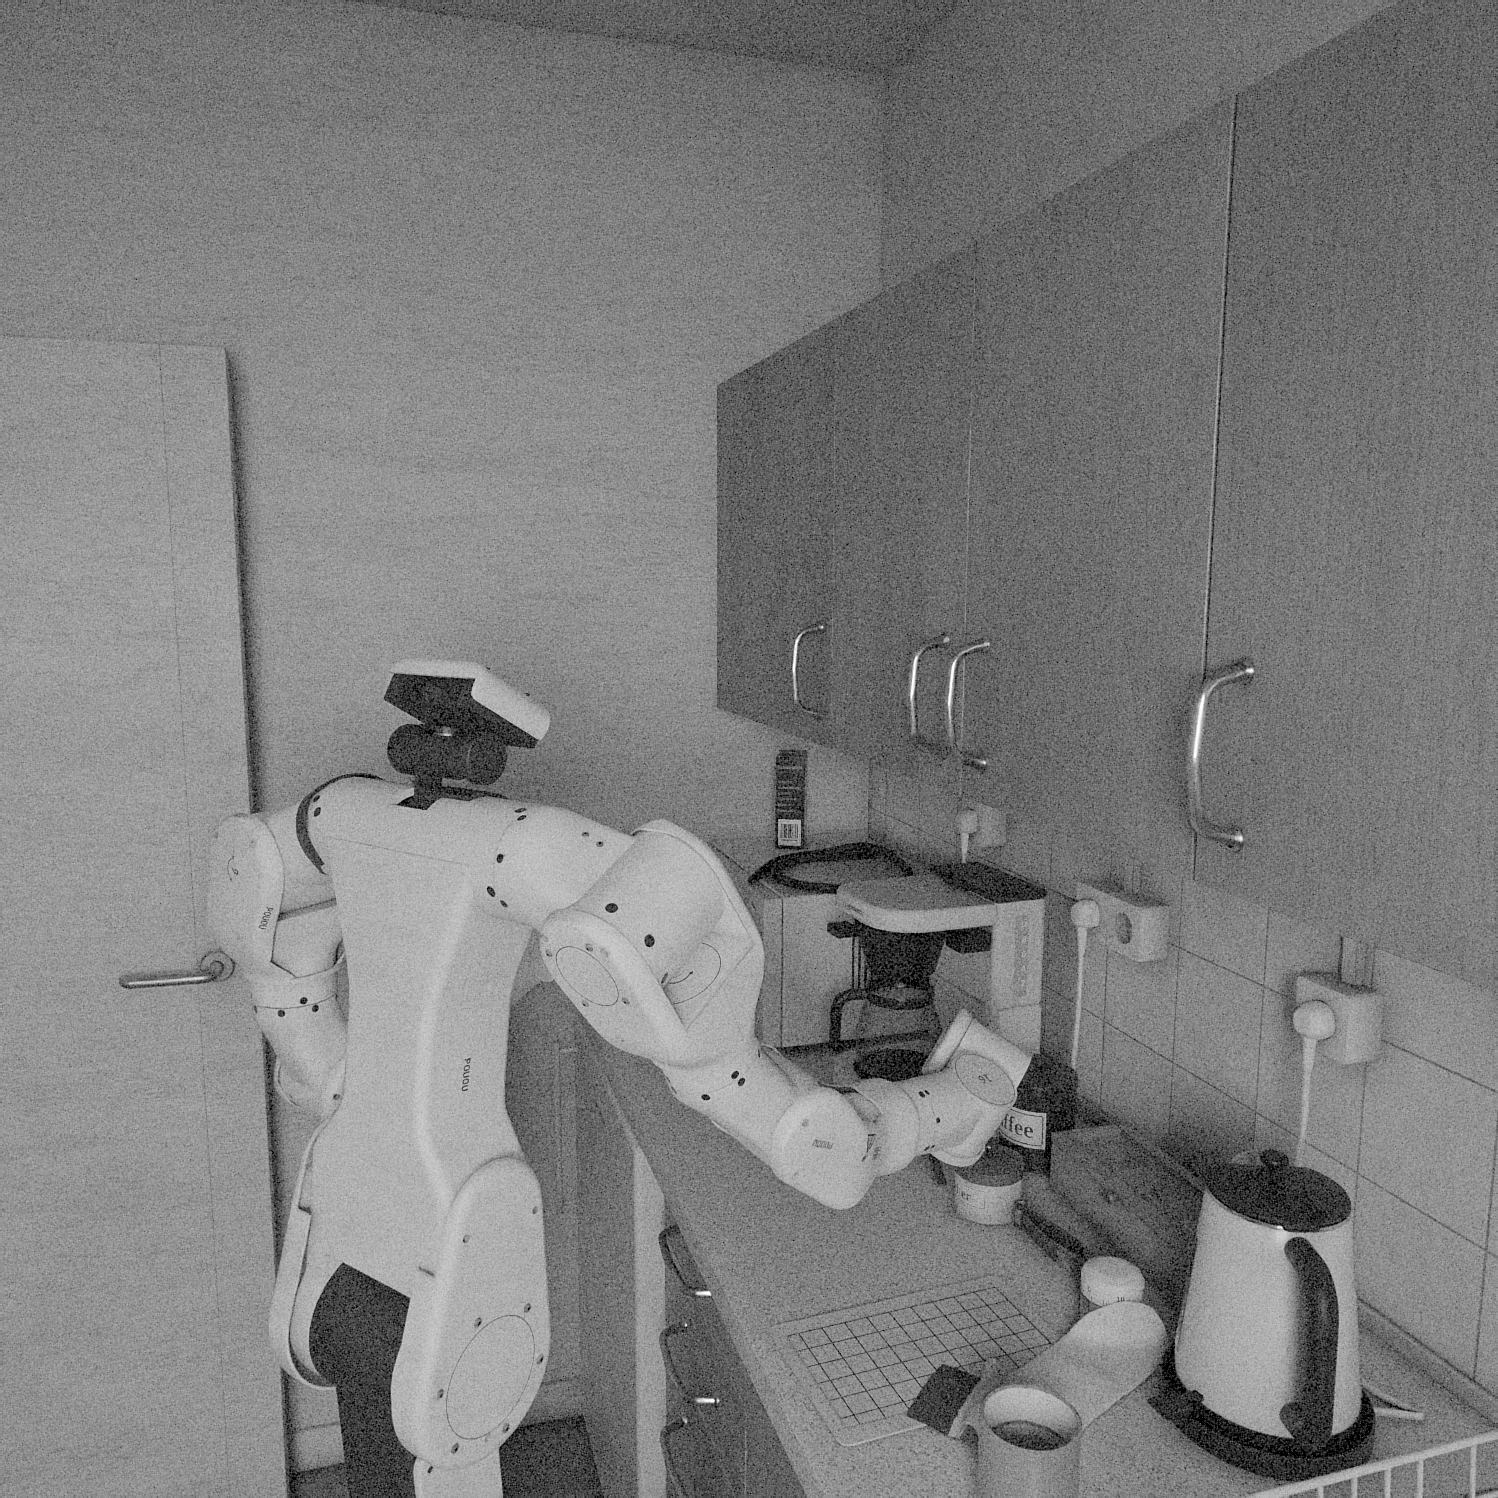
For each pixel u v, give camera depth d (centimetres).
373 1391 103.3
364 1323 105.1
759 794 236.0
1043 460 115.3
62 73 186.2
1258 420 87.4
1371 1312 121.2
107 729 182.3
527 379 212.7
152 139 190.9
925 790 217.3
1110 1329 119.3
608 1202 196.6
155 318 194.3
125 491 178.7
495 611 216.3
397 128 201.2
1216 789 93.2
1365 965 121.2
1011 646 122.4
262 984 121.4
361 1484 110.5
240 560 202.8
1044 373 114.5
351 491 206.5
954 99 198.7
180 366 178.5
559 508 217.3
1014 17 179.9
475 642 216.0
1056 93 169.9
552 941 93.5
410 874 103.2
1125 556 103.3
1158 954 151.5
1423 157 73.0
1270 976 134.3
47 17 184.7
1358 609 79.2
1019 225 117.9
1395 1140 118.4
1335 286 80.0
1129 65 153.7
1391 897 77.5
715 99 216.1
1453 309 71.4
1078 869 170.5
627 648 224.4
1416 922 75.7
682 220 217.1
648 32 207.4
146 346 177.0
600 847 97.8
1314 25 124.0
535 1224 107.2
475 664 104.0
